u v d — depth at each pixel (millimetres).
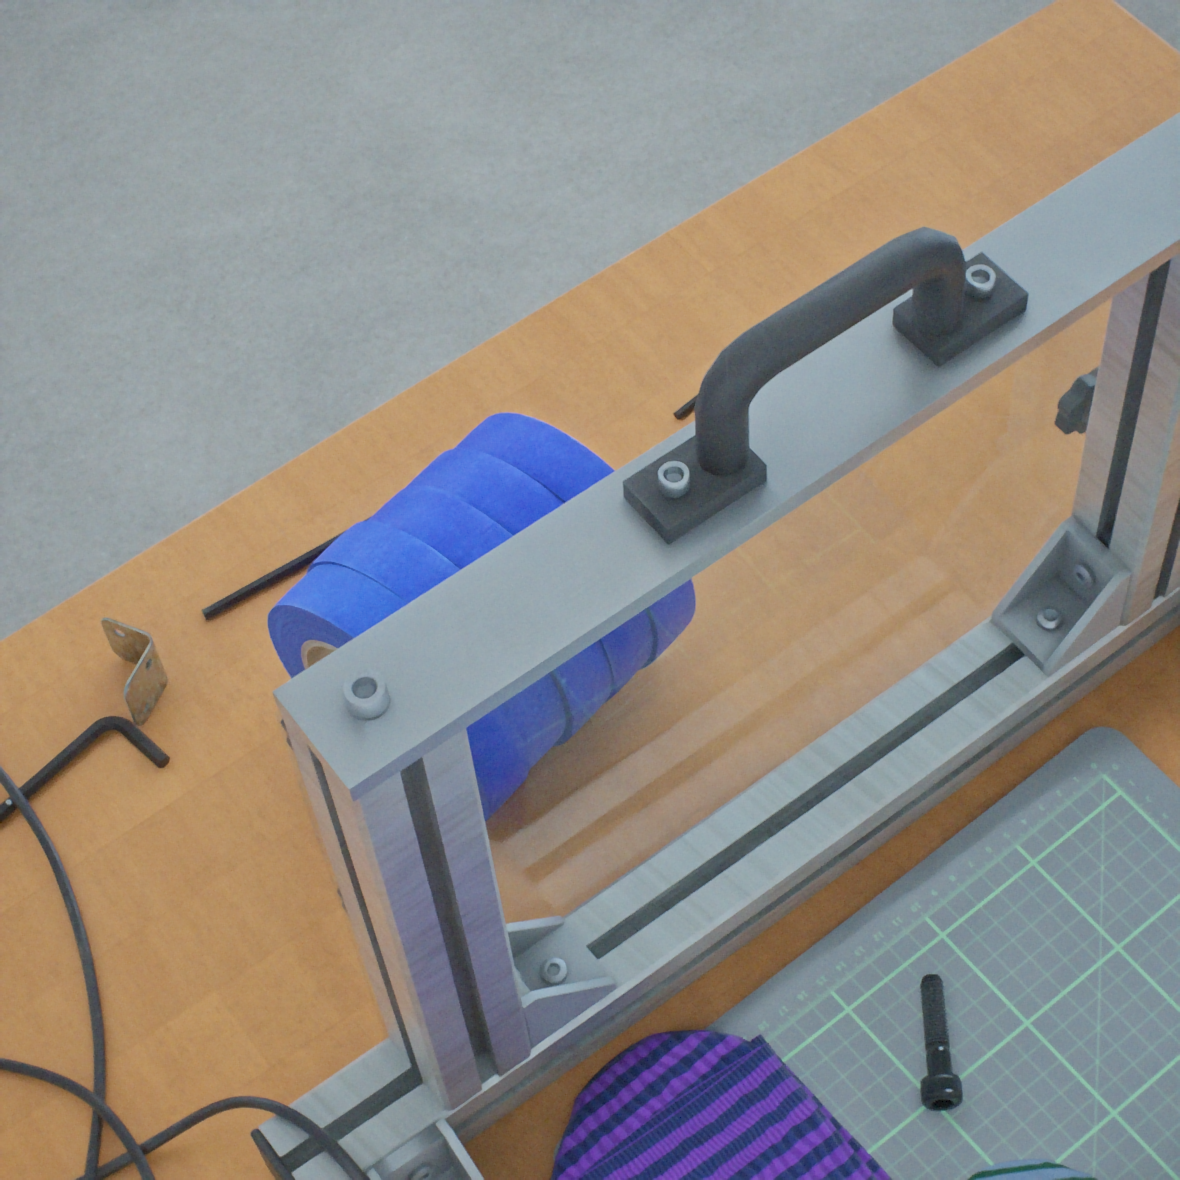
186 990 961
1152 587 972
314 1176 874
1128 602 970
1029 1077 920
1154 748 998
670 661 1034
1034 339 745
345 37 2521
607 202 2373
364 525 952
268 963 966
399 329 2299
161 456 2232
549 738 954
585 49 2492
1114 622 978
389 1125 884
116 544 2180
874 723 966
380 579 922
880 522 1067
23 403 2276
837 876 971
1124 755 994
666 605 961
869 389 735
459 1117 895
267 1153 880
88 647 1053
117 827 1003
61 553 2178
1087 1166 898
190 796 1010
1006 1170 898
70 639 1056
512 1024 863
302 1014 953
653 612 957
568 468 944
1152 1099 912
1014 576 1048
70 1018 957
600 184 2387
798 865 935
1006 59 1219
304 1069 940
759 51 2477
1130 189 774
